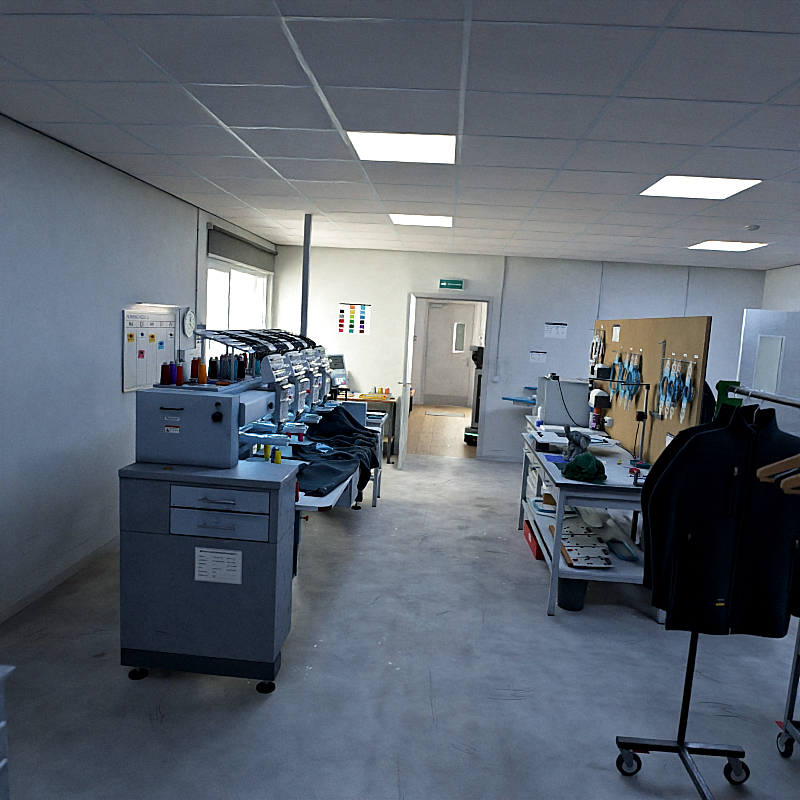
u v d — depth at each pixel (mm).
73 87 2752
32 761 2414
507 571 4664
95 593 3901
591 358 6433
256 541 2873
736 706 3063
